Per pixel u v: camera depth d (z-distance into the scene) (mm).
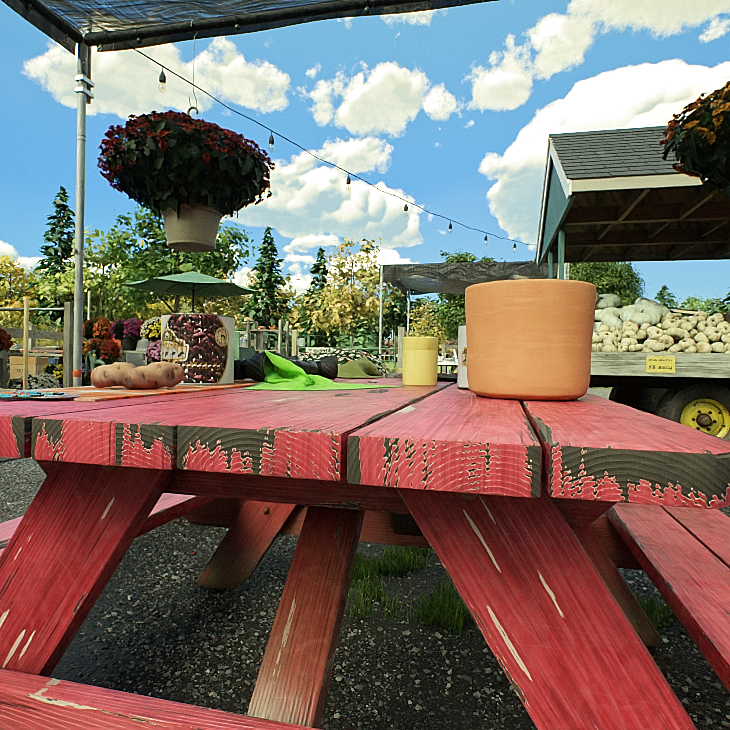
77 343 2855
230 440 436
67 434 470
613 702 557
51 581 724
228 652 1413
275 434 427
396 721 1157
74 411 538
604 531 1527
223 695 1235
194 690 1239
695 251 6560
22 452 481
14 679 715
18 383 5097
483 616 588
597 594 560
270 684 709
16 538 737
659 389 5320
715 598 915
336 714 1166
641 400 5953
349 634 1504
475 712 1189
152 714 650
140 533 1288
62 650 749
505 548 582
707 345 4137
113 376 804
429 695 1249
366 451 405
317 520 875
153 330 6942
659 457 363
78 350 2858
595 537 1497
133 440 454
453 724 1151
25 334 4345
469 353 865
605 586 561
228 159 2472
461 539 594
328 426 450
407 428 449
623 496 368
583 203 6179
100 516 705
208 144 2364
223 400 702
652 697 548
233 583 1761
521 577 579
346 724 1135
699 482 357
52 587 723
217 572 1775
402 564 2045
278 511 1723
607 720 558
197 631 1517
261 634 1510
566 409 666
